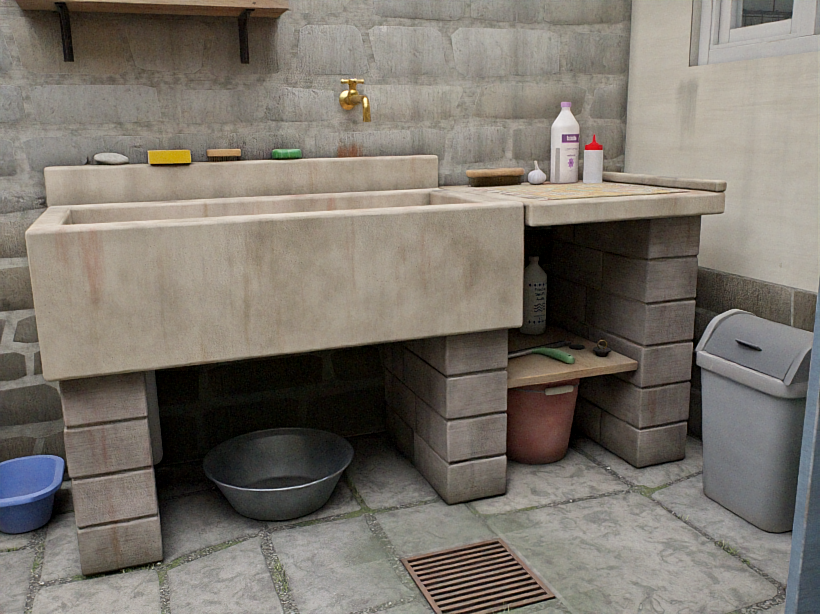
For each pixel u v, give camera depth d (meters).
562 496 2.089
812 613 1.015
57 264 1.545
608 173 2.497
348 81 2.227
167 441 2.319
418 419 2.192
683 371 2.219
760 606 1.603
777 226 2.075
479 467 2.044
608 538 1.867
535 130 2.529
